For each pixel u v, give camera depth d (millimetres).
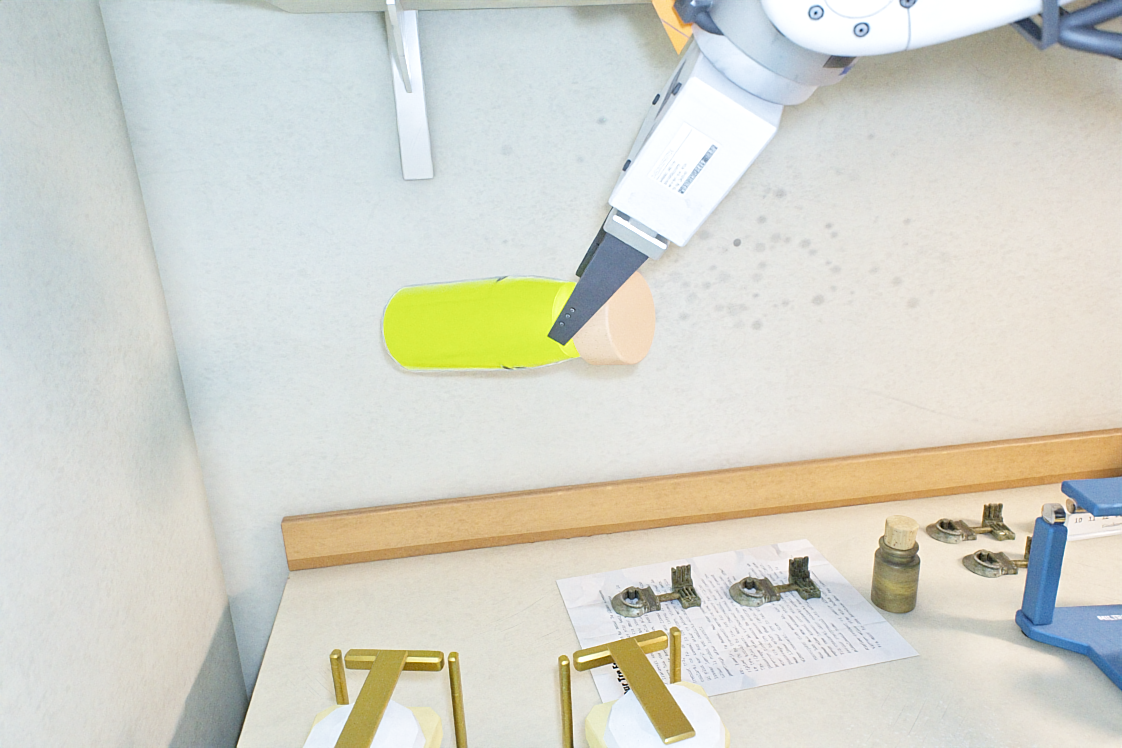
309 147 652
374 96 647
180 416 684
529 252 706
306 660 638
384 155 663
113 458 549
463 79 653
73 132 536
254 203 660
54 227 498
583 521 783
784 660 614
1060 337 814
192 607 674
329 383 717
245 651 790
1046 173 755
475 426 751
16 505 430
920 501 829
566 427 765
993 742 537
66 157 523
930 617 657
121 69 616
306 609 699
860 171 727
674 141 371
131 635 554
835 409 802
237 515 744
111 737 514
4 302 436
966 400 821
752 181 715
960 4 265
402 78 634
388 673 478
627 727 439
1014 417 836
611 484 780
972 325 795
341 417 729
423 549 767
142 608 575
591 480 787
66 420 490
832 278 757
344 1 533
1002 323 799
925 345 794
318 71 636
